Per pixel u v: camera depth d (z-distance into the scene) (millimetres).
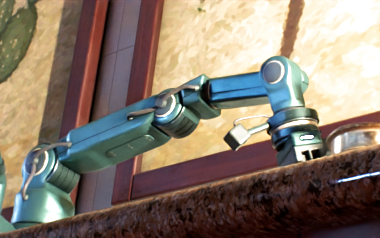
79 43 2268
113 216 1047
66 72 2293
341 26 1771
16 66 2447
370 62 1694
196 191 980
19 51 2464
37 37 2433
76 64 2245
